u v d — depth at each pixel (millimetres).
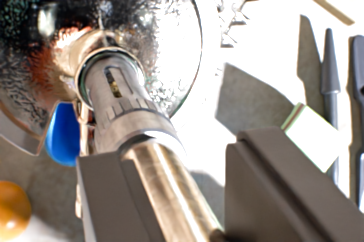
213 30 190
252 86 531
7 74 176
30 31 171
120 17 173
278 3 540
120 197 61
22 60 175
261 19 536
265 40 536
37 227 495
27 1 169
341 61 546
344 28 548
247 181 70
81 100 153
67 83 176
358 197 537
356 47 547
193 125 521
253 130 75
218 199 521
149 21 179
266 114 532
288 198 62
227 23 531
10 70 175
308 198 60
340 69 546
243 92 530
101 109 124
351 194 541
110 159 69
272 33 537
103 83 134
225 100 527
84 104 165
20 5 169
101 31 165
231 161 75
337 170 528
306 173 65
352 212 58
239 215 75
